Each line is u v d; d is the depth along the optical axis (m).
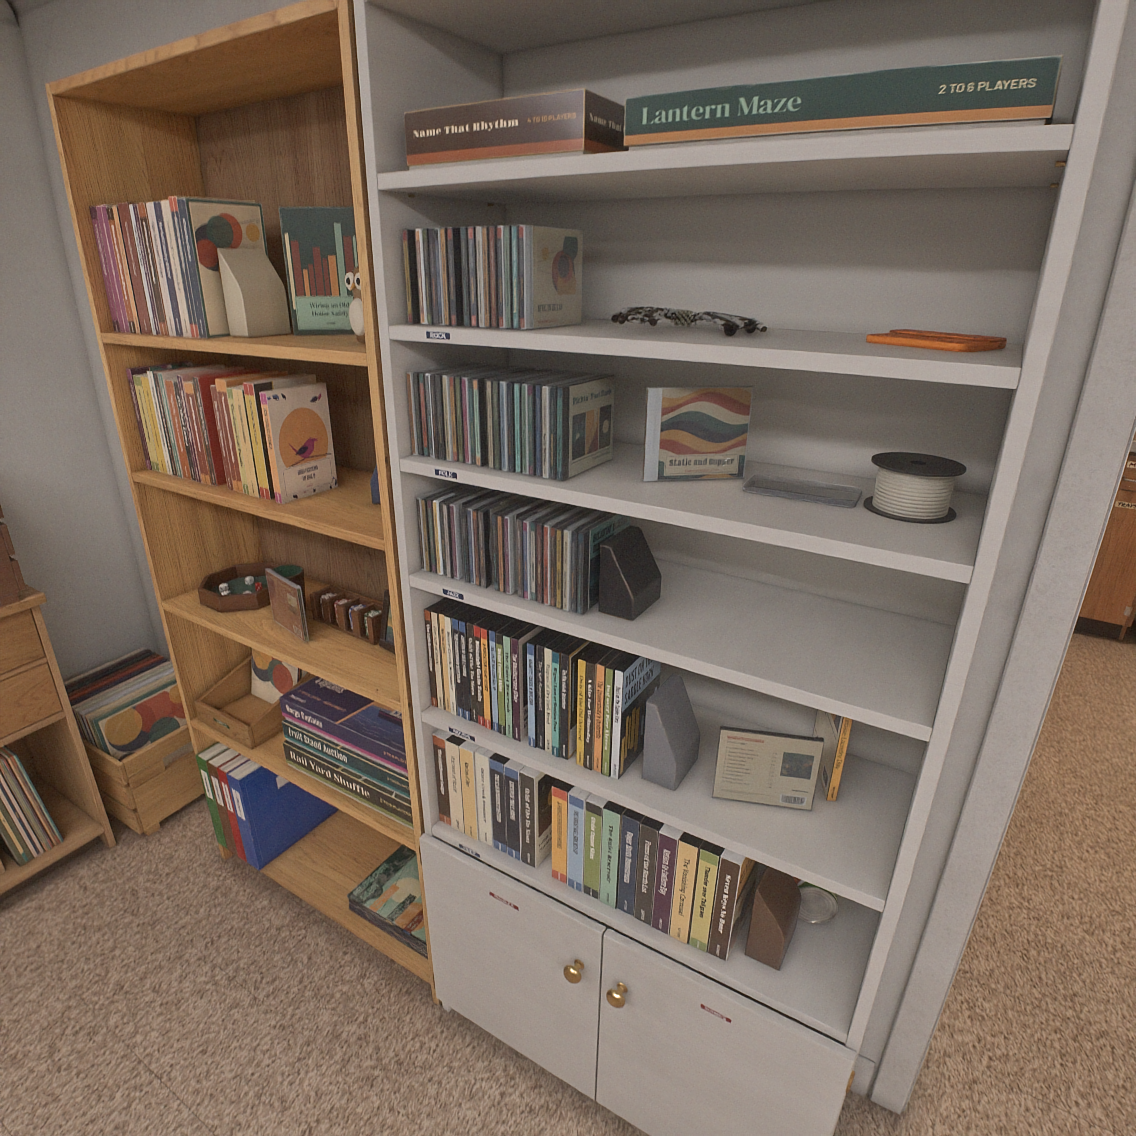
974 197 0.804
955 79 0.594
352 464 1.530
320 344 1.134
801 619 0.991
